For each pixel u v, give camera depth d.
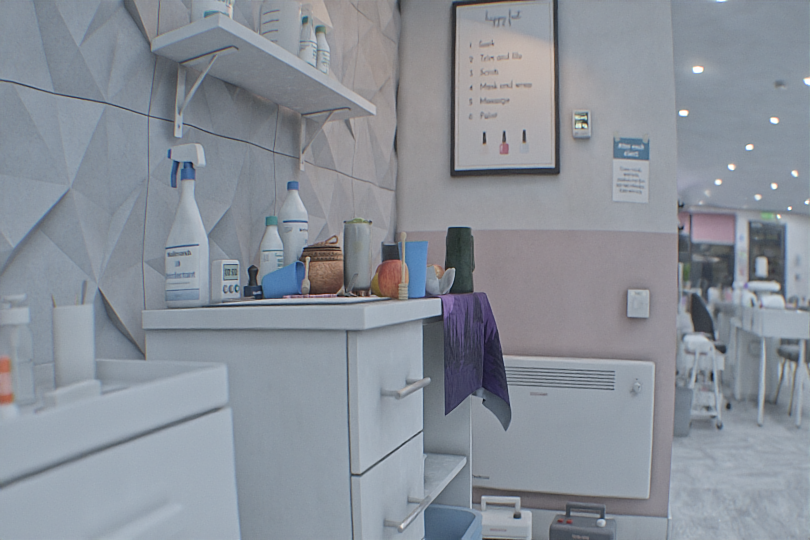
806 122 5.206
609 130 2.310
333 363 0.978
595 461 2.377
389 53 2.356
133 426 0.561
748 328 4.916
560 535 1.956
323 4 1.766
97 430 0.507
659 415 2.381
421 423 1.292
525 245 2.439
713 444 4.060
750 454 3.785
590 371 2.346
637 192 2.310
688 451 3.902
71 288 0.908
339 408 0.984
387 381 1.098
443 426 1.806
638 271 2.343
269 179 1.584
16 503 0.399
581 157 2.349
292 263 1.342
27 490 0.413
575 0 2.279
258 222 1.558
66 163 0.862
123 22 0.970
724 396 5.215
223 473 0.726
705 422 4.727
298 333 0.988
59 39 0.798
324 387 0.986
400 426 1.169
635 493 2.351
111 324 1.044
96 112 0.928
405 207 2.542
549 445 2.414
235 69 1.238
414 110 2.488
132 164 1.054
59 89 0.833
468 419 1.786
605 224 2.356
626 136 2.297
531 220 2.424
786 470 3.409
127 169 1.043
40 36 0.764
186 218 1.067
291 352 0.995
